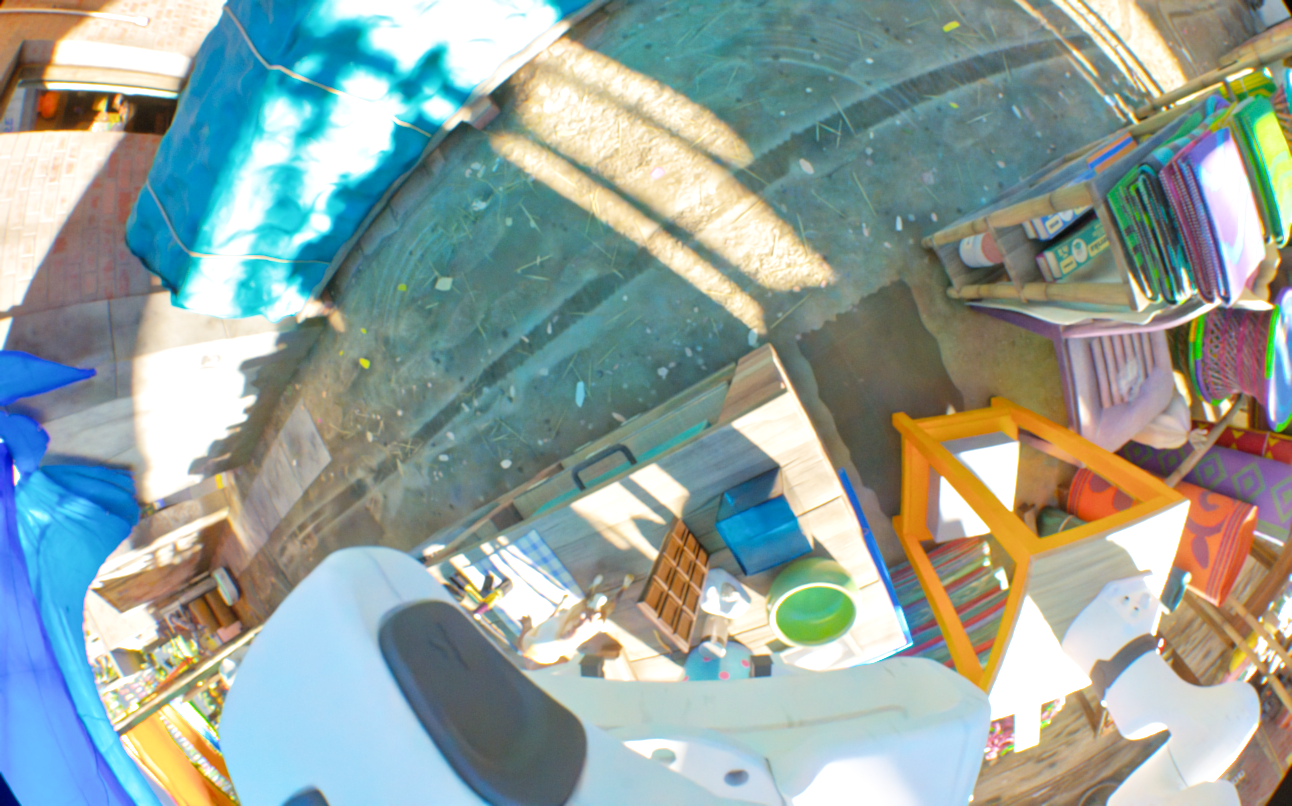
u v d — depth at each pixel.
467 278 1.430
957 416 0.956
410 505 1.772
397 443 1.704
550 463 1.489
